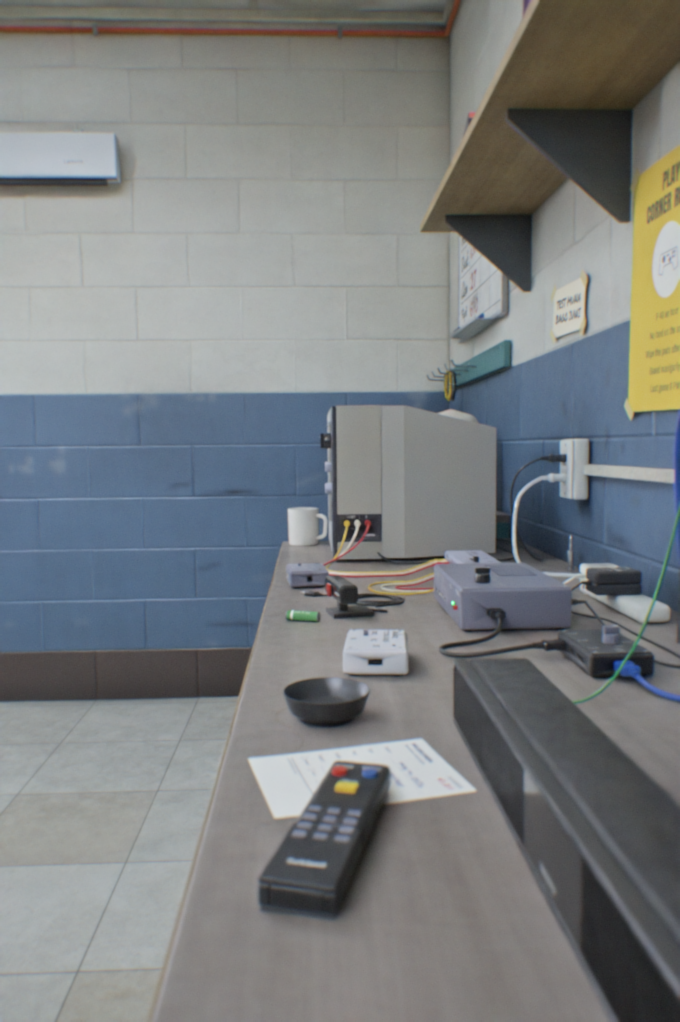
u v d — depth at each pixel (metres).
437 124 3.020
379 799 0.530
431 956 0.387
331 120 3.002
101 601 3.115
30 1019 1.385
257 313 3.050
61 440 3.058
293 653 0.960
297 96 2.991
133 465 3.078
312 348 3.070
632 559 1.359
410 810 0.543
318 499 3.119
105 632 3.126
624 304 1.379
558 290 1.714
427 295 3.072
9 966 1.528
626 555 1.385
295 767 0.617
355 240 3.043
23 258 2.997
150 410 3.063
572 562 1.550
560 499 1.745
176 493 3.094
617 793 0.425
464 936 0.403
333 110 3.000
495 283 2.245
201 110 2.980
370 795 0.523
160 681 3.152
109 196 2.991
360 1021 0.344
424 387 3.100
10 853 1.956
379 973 0.375
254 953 0.391
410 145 3.022
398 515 1.704
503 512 2.266
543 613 1.060
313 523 2.011
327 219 3.032
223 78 2.974
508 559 1.722
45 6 2.903
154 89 2.967
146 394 3.059
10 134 2.873
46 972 1.509
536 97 1.268
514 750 0.490
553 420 1.786
